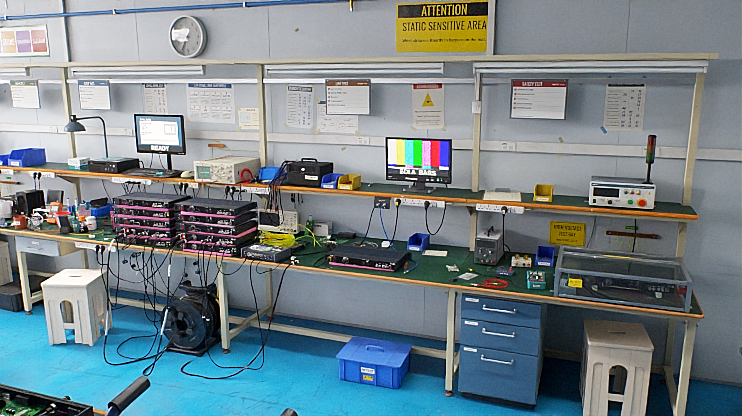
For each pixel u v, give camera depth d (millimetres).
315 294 4298
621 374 3278
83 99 4566
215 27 4149
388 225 3980
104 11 4407
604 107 3353
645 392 2968
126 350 3862
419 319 4039
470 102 3619
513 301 3032
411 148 3544
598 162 3424
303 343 3966
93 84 4501
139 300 4737
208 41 4192
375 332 4138
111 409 1143
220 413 3133
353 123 3920
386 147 3598
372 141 3880
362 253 3429
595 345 2976
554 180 3533
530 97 3380
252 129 4208
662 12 3155
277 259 3451
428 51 3644
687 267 3366
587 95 3373
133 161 4431
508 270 3241
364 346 3580
